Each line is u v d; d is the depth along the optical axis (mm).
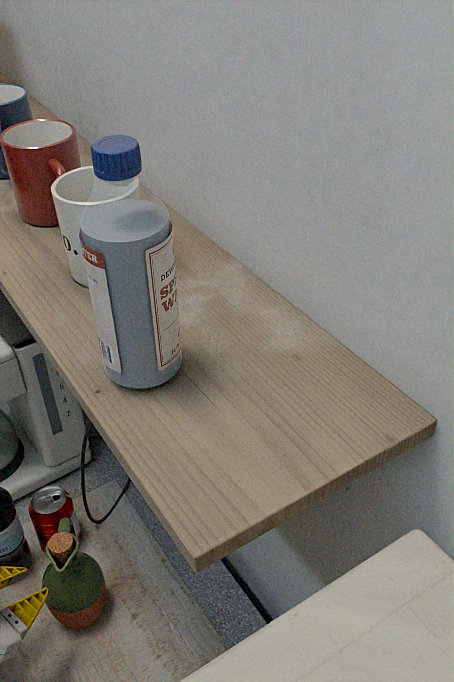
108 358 526
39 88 1048
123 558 1047
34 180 718
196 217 743
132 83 758
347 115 478
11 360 977
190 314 625
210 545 432
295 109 525
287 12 492
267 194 604
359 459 485
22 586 1014
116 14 729
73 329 611
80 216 605
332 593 416
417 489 573
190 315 624
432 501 560
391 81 431
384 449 493
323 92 491
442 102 403
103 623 966
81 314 629
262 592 1019
